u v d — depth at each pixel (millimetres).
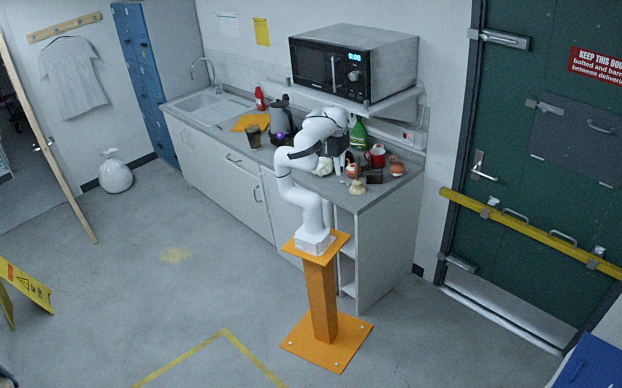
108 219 3343
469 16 1455
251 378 2058
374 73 1590
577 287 1713
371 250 2083
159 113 3366
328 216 2058
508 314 2169
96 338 2298
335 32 1777
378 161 2042
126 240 3094
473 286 2289
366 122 2163
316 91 1853
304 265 1811
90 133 3529
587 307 1710
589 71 1232
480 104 1676
